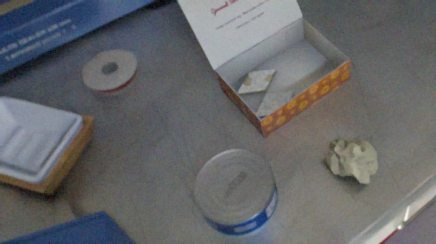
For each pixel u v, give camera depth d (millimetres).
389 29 705
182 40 695
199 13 578
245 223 493
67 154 539
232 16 603
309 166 568
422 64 663
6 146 559
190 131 599
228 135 595
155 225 526
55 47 674
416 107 619
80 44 691
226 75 626
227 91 615
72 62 671
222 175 520
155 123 607
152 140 592
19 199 546
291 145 586
